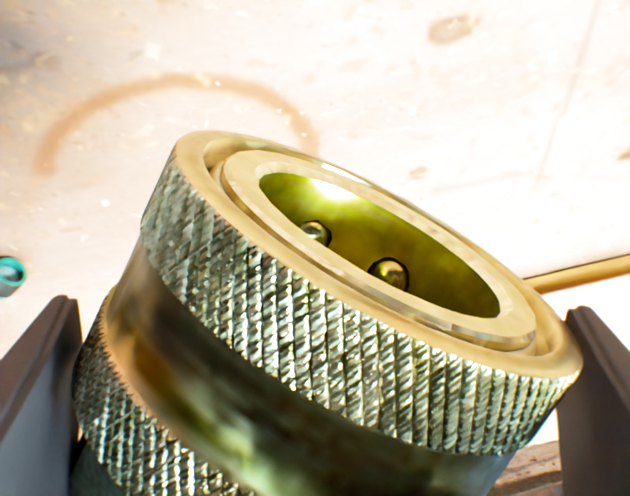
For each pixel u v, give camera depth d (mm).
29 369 87
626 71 209
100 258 237
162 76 179
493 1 179
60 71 173
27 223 216
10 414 81
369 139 214
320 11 172
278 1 168
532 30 190
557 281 302
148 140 197
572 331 100
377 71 192
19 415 82
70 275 243
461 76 199
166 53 174
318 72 188
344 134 210
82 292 253
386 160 223
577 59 201
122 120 189
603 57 203
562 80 208
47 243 226
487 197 250
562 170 245
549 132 227
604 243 293
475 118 215
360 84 194
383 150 219
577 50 199
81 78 176
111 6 161
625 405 85
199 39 173
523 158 235
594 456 93
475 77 200
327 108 200
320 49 182
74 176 203
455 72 197
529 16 186
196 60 178
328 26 176
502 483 4283
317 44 180
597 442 92
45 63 170
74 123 187
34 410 86
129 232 229
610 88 215
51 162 197
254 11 169
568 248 291
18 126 184
